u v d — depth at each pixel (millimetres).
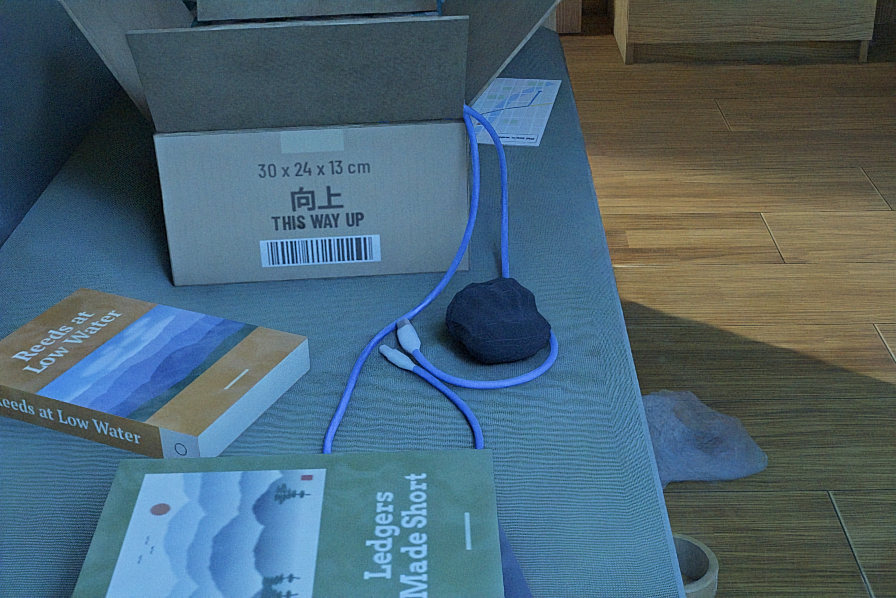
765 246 2019
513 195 1165
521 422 832
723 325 1795
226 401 815
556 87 1430
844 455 1509
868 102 2611
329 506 688
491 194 1168
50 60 1393
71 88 1442
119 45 970
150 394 824
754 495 1444
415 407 851
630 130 2496
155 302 994
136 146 1300
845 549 1356
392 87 923
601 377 879
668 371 1689
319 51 880
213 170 972
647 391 1646
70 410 820
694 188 2233
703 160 2348
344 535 666
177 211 985
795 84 2722
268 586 631
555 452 801
